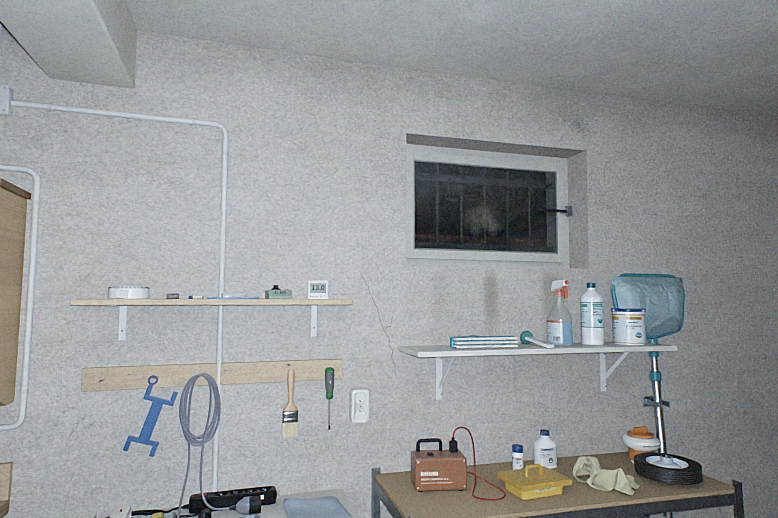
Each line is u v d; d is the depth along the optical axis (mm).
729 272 2377
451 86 2046
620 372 2174
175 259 1712
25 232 1599
